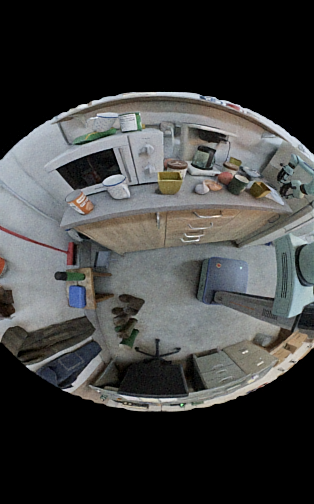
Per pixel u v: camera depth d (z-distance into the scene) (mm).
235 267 926
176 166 346
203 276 996
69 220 378
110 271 1204
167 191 370
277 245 258
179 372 367
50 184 502
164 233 740
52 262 668
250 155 407
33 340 171
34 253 497
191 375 651
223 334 909
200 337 921
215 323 973
